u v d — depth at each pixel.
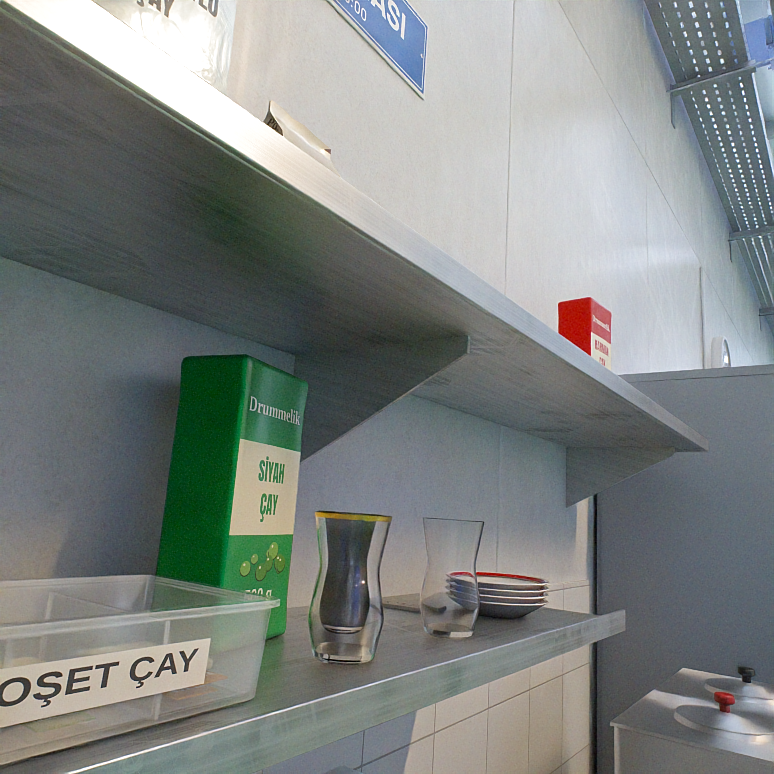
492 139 1.071
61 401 0.451
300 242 0.368
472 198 0.997
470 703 0.878
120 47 0.233
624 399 0.755
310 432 0.615
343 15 0.747
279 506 0.474
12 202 0.341
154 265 0.420
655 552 1.279
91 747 0.248
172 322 0.531
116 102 0.248
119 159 0.290
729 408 1.253
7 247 0.406
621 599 1.299
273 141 0.295
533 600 0.634
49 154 0.290
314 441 0.610
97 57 0.225
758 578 1.169
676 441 1.078
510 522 1.035
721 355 2.744
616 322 1.610
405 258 0.381
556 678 1.130
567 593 1.198
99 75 0.232
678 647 1.222
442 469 0.871
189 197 0.322
